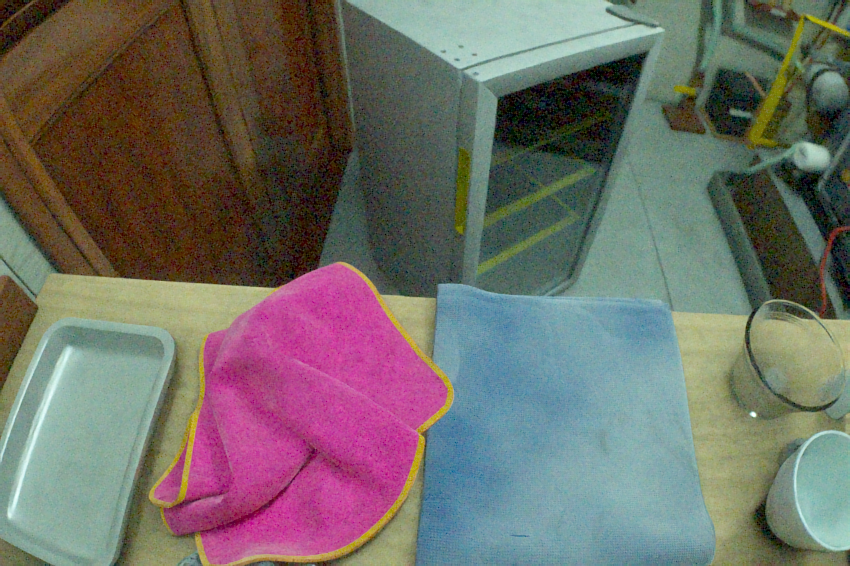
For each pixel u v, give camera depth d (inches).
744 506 10.45
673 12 70.72
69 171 21.18
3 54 14.84
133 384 12.53
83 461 11.03
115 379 12.60
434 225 40.27
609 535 9.84
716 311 56.44
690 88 73.57
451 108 29.38
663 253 62.21
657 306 14.08
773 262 56.07
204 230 37.44
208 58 33.61
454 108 29.09
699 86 74.16
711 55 69.35
